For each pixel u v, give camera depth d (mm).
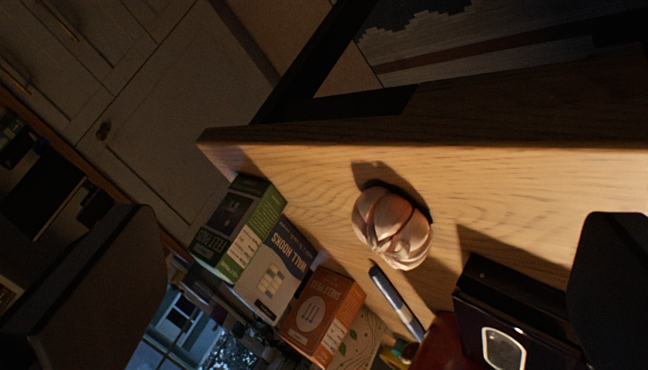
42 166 1498
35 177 1485
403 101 344
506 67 1108
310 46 543
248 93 1736
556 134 180
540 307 255
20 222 1428
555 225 214
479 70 1169
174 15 1541
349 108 396
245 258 436
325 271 565
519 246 248
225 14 1713
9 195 1469
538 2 934
